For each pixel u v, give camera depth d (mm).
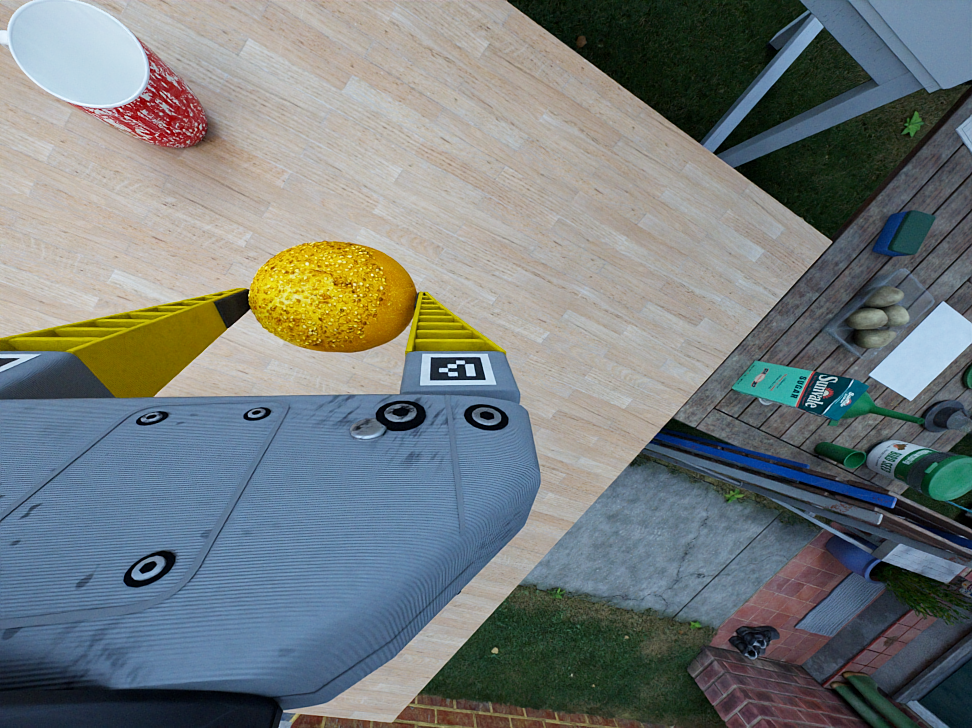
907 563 1414
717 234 460
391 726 1605
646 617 2000
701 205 445
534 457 59
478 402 67
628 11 1115
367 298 151
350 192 378
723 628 2149
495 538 58
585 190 417
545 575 1786
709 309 491
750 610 2139
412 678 614
